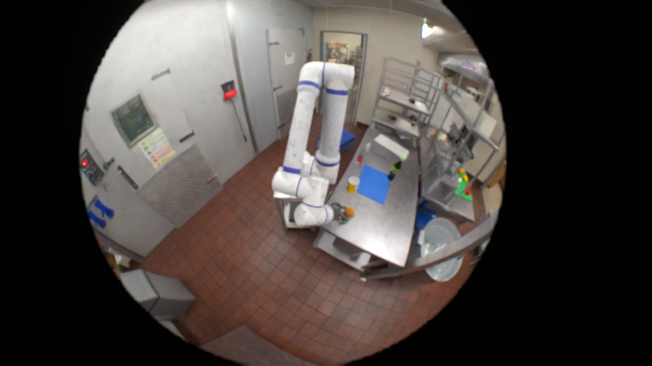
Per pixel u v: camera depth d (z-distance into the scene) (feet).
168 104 3.409
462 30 1.752
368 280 3.578
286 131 9.750
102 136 1.721
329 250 3.990
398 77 6.586
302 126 2.090
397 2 3.022
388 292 3.039
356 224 2.604
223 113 5.649
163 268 3.538
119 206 2.619
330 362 1.270
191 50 3.354
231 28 4.001
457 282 1.901
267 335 2.324
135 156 2.909
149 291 1.493
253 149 8.151
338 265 4.186
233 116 6.151
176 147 4.184
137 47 1.812
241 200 6.401
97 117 1.418
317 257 4.490
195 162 5.078
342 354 1.501
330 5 5.881
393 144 4.343
